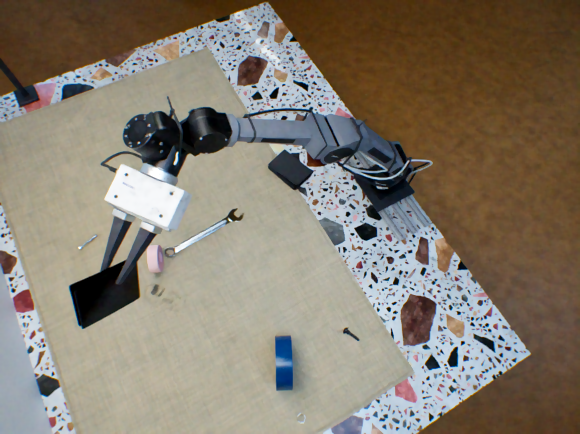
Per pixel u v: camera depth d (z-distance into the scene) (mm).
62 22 2418
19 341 980
